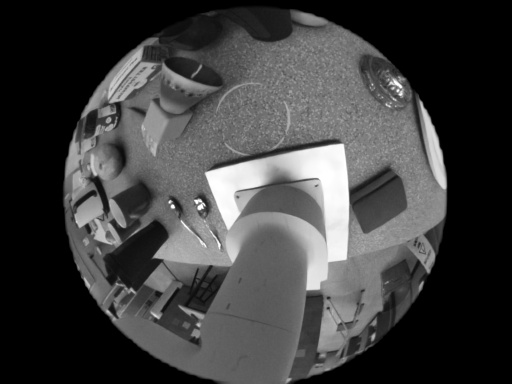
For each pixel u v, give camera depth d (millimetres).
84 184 420
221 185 248
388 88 102
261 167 218
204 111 219
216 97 204
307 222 150
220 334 68
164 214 350
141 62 126
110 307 1056
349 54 120
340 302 1658
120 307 2710
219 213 295
